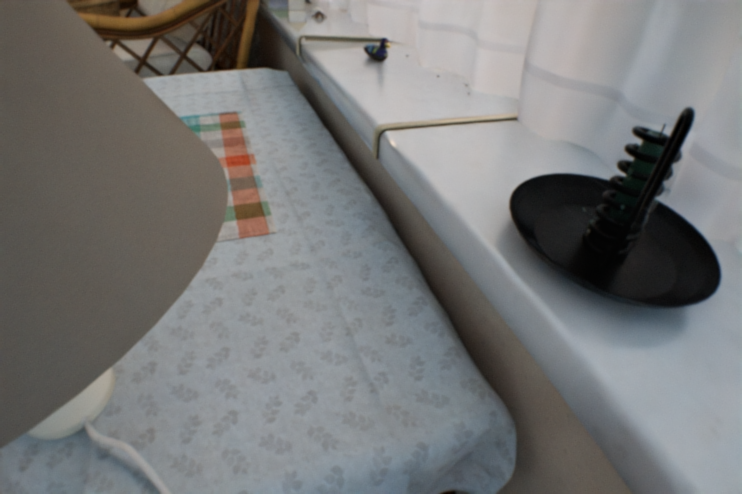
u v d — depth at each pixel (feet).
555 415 1.073
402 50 2.690
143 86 0.704
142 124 0.612
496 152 1.506
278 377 1.126
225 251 1.532
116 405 1.018
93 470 0.873
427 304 1.326
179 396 1.058
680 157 0.837
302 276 1.448
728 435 0.644
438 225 1.269
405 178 1.445
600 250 1.025
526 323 0.935
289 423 1.017
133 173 0.554
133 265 0.517
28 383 0.399
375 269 1.472
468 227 1.127
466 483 1.261
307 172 2.029
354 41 2.808
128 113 0.589
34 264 0.417
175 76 3.082
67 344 0.435
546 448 1.128
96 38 0.619
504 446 1.099
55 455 0.891
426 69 2.347
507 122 1.757
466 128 1.671
